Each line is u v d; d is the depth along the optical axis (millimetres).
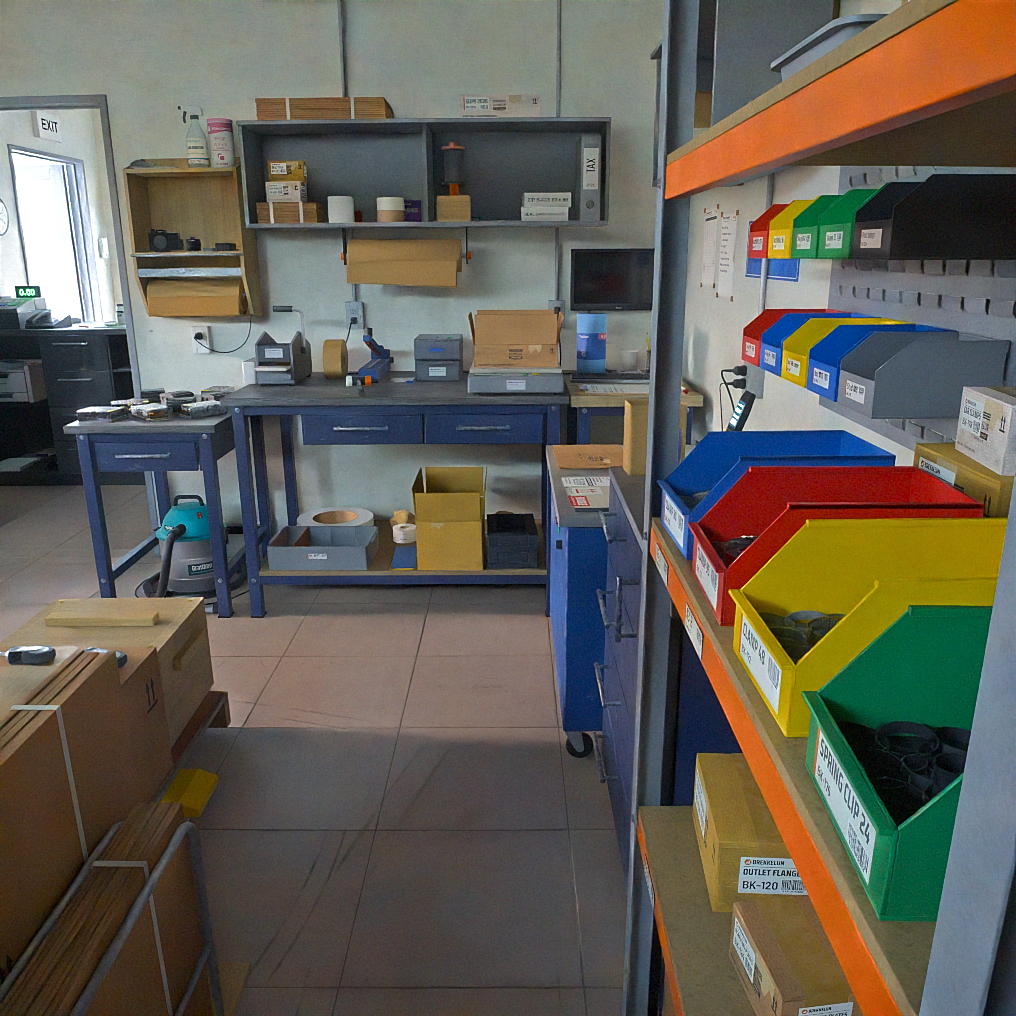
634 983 1434
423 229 3706
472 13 3463
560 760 2456
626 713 1809
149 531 4531
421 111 3570
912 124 709
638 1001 1445
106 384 5211
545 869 2017
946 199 1167
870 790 475
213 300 3622
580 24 3473
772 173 2326
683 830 1251
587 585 2268
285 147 3571
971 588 604
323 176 3604
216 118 3431
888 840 448
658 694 1276
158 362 3873
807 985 882
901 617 563
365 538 3629
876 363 1368
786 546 750
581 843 2106
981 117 669
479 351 3242
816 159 976
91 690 1328
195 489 4044
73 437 5307
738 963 990
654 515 1197
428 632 3298
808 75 541
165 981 1321
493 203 3634
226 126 3456
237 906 1902
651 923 1397
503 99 3281
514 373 3210
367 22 3473
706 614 857
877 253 1227
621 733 1894
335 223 3400
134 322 3822
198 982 1462
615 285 3659
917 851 444
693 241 3485
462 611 3491
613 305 3683
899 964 430
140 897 1203
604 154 3380
